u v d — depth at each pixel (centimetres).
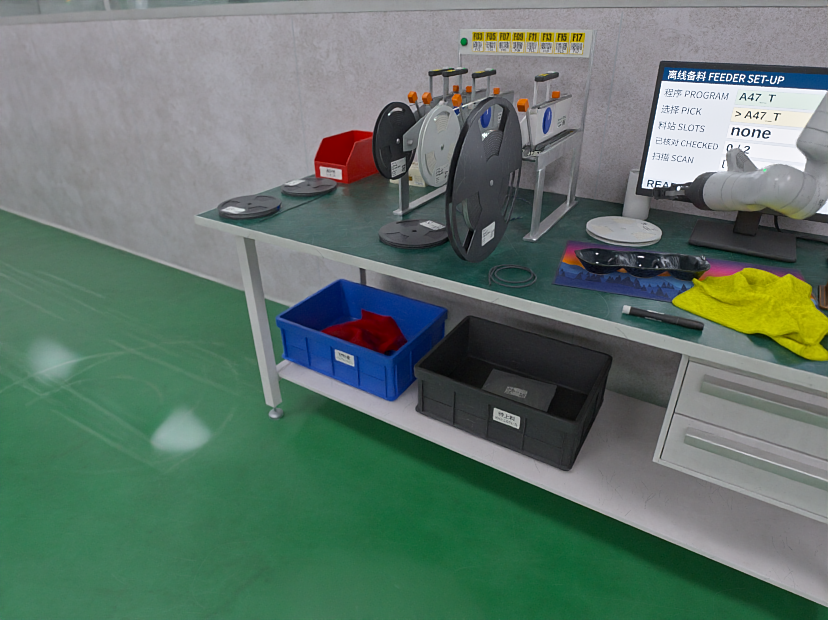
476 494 153.9
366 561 135.3
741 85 109.7
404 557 136.1
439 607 124.3
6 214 386.6
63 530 144.1
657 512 125.6
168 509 150.3
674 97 117.3
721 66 110.2
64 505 151.7
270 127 215.6
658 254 111.1
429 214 145.0
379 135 117.8
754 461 94.7
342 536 142.0
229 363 214.1
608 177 152.6
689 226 134.5
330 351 167.9
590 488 132.4
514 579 130.3
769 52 121.0
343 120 194.5
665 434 105.2
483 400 141.1
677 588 127.2
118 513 149.1
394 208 149.9
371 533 142.7
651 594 126.0
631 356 172.2
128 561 135.7
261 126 218.1
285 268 248.0
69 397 195.8
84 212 332.2
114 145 282.4
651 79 136.3
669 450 106.2
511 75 155.2
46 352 222.8
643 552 136.1
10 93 320.9
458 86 142.2
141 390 199.1
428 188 166.7
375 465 164.4
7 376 207.8
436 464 164.5
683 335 89.2
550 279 108.7
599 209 146.9
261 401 192.6
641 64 136.1
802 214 83.0
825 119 77.9
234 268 269.9
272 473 162.0
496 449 145.0
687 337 88.6
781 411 88.5
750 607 122.5
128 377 206.5
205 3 447.6
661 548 137.0
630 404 160.6
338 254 122.8
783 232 128.2
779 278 102.0
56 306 259.0
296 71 196.6
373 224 138.7
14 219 376.2
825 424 85.5
